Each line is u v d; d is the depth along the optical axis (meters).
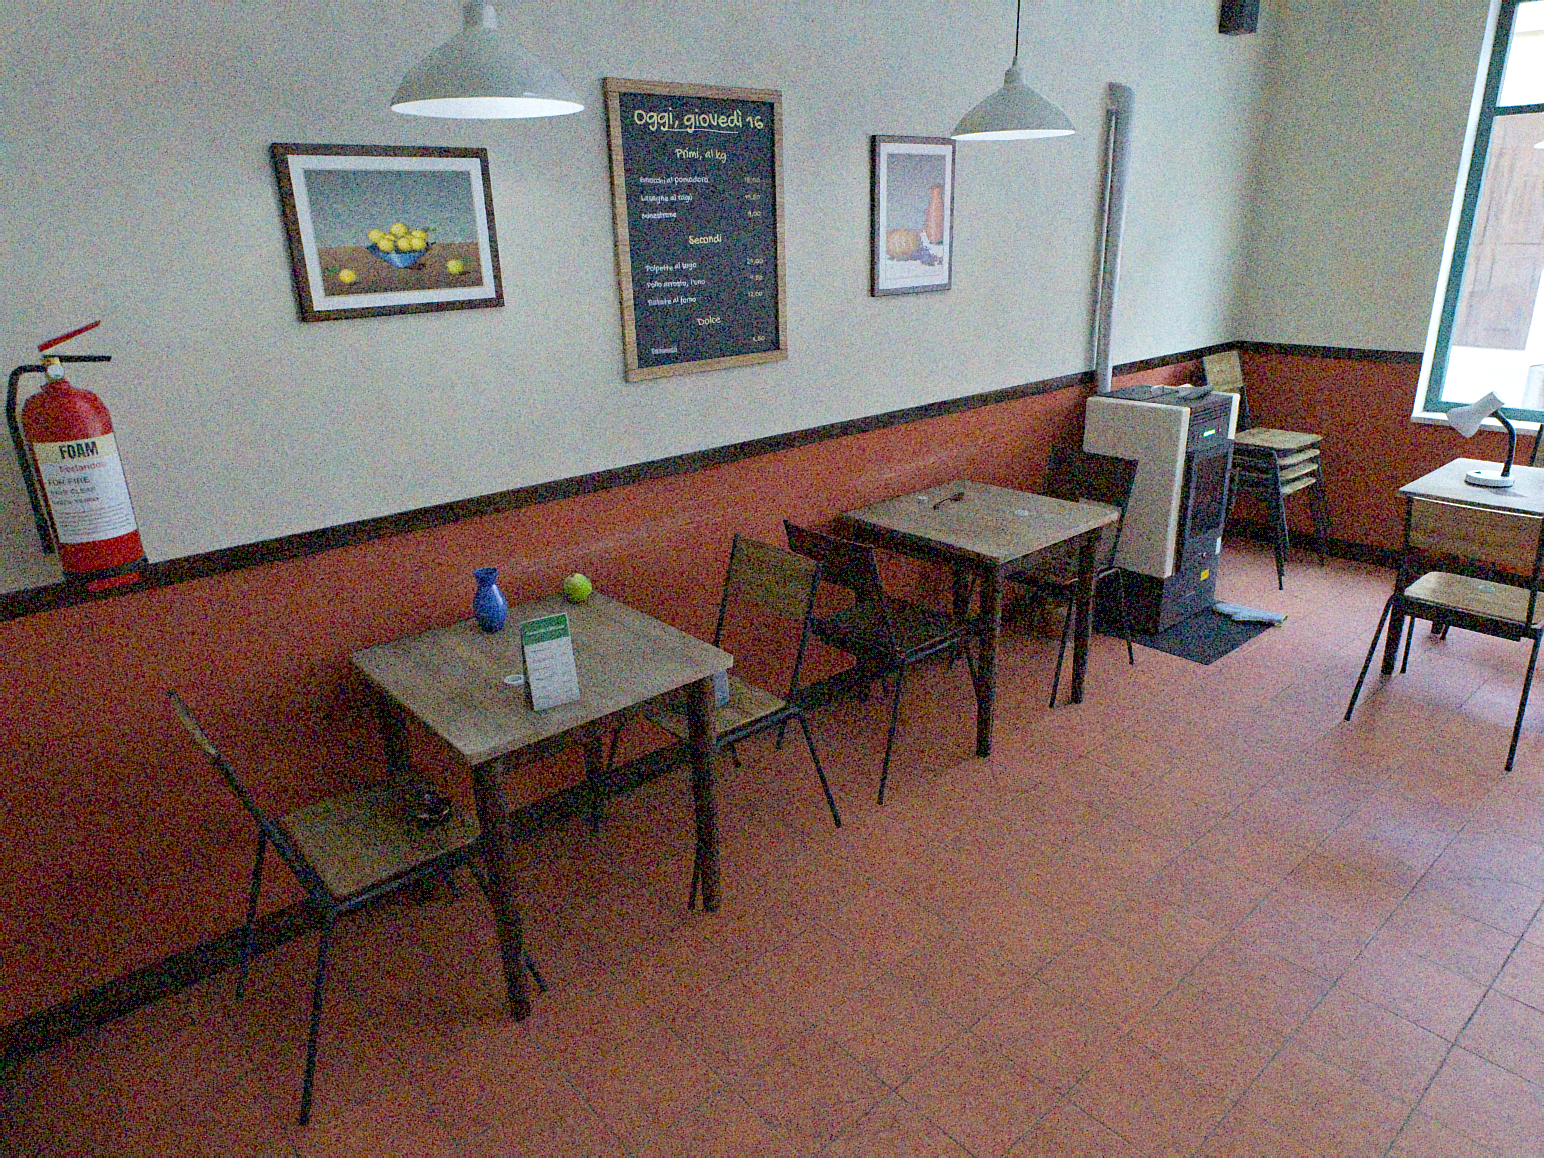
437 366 2.523
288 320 2.271
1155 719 3.626
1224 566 5.149
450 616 2.709
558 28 2.524
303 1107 2.068
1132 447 4.179
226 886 2.481
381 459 2.485
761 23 2.918
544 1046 2.257
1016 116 2.918
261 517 2.332
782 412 3.331
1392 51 4.535
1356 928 2.552
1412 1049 2.183
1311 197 4.928
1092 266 4.318
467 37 1.908
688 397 3.061
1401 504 4.954
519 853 2.956
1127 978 2.408
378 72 2.273
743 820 3.087
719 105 2.875
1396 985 2.362
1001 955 2.494
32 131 1.900
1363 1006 2.304
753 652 3.507
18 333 1.957
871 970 2.457
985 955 2.496
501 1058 2.228
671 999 2.383
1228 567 5.133
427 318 2.478
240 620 2.355
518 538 2.790
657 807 3.169
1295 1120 2.022
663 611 3.195
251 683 2.405
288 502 2.364
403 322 2.442
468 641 2.566
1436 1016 2.269
